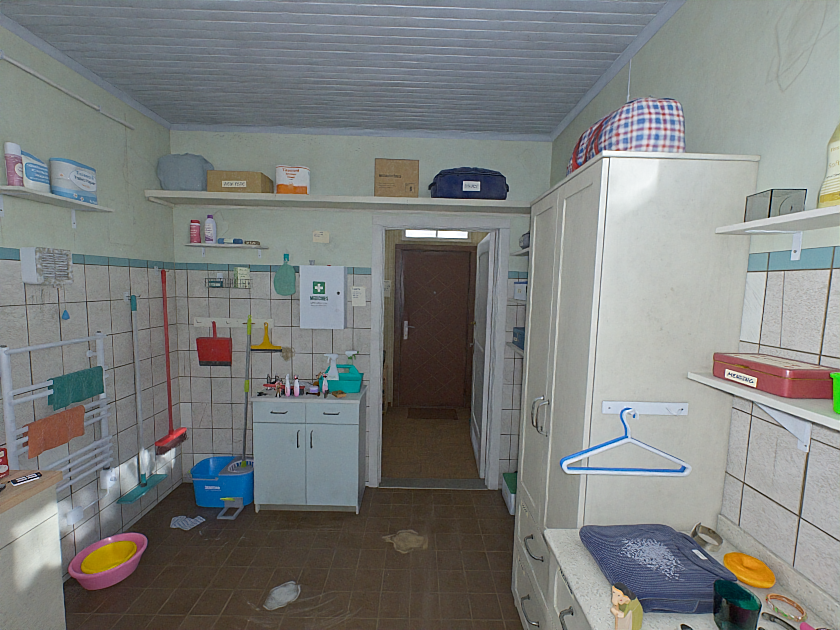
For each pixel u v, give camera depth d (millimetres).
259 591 1912
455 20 1528
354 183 2702
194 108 2383
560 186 1353
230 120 2550
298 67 1895
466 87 2046
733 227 938
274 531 2371
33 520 1426
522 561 1692
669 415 1109
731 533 1083
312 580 1990
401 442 3745
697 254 1064
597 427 1110
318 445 2497
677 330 1085
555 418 1360
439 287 4719
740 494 1077
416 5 1453
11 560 1351
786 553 942
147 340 2487
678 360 1093
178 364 2817
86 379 1918
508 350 2830
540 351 1541
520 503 1744
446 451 3569
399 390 4850
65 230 1891
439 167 2697
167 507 2589
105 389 2067
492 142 2684
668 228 1057
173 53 1804
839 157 767
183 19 1564
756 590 918
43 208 1777
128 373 2329
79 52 1816
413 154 2686
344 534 2359
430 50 1730
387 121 2501
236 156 2677
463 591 1944
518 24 1542
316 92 2142
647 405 1098
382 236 2742
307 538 2314
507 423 2884
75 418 1860
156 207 2542
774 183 998
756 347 1038
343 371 2833
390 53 1763
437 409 4741
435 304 4738
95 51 1807
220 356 2756
